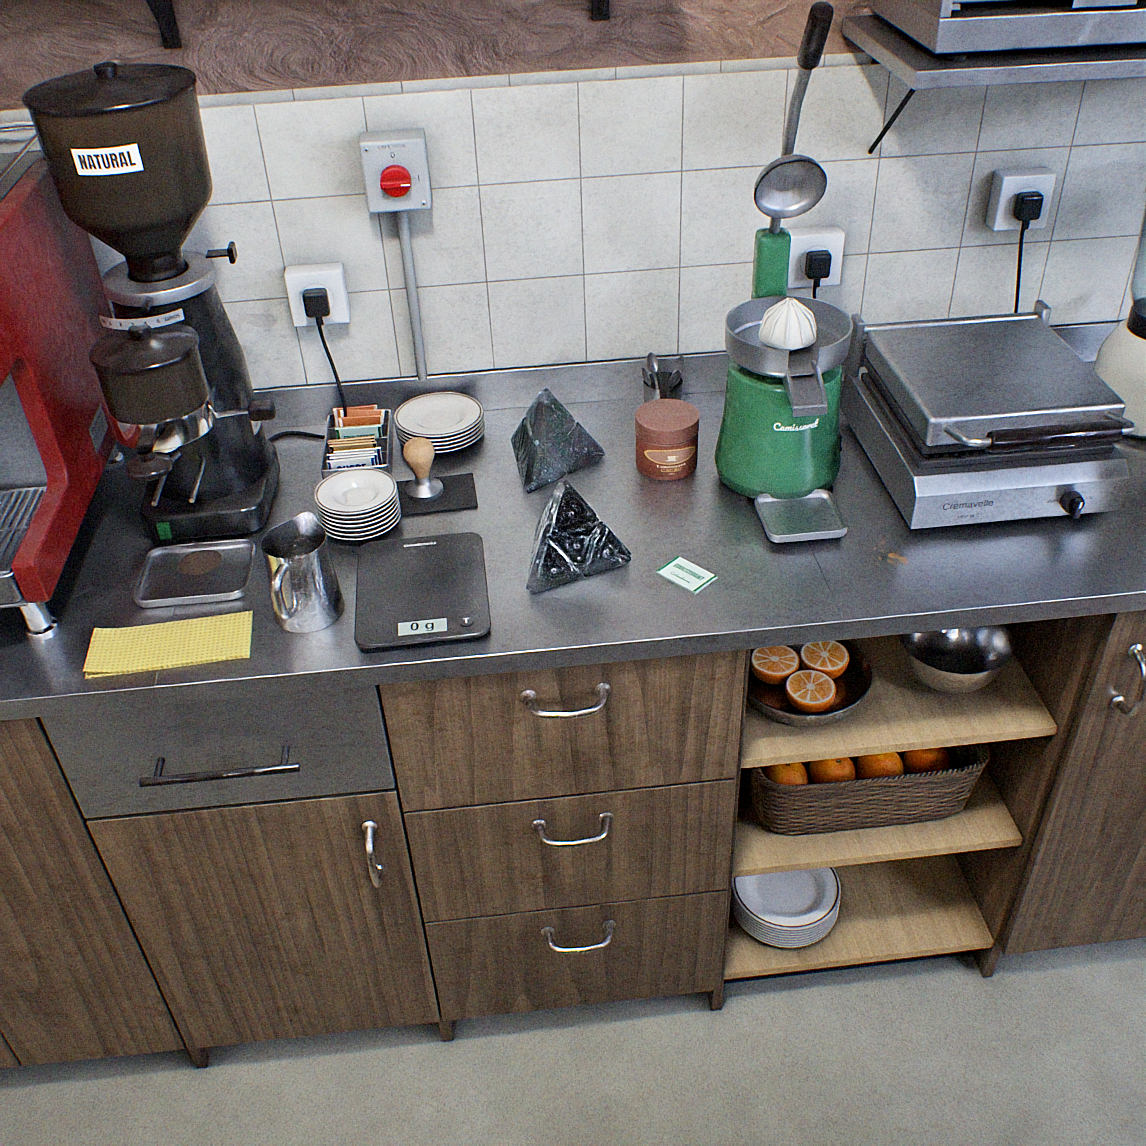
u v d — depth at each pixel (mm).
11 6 1477
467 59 1578
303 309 1722
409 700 1458
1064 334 1919
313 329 1782
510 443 1808
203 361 1516
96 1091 1920
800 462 1596
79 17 1494
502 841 1641
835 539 1576
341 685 1417
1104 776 1696
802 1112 1852
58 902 1623
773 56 1617
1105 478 1544
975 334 1680
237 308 1749
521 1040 1971
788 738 1666
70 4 1484
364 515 1567
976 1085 1876
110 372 1363
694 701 1512
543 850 1662
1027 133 1711
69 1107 1898
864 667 1742
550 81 1607
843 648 1756
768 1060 1925
